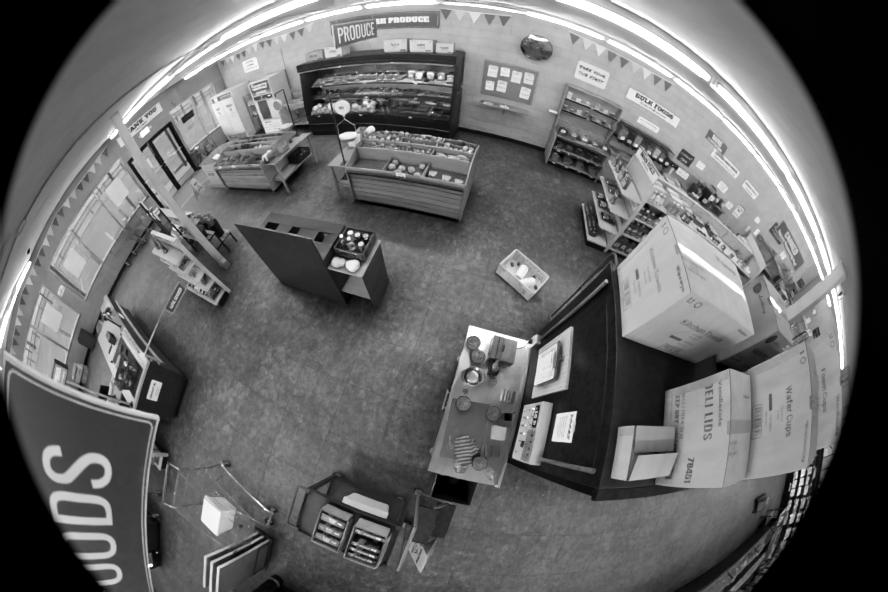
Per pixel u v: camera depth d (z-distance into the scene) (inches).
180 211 86.13
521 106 167.97
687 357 29.48
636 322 29.86
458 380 73.44
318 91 179.91
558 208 160.28
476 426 66.95
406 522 76.14
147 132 109.51
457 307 123.67
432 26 121.05
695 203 91.12
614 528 66.93
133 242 145.57
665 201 97.70
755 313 19.73
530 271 131.78
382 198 146.75
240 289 127.20
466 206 156.60
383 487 85.34
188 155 182.98
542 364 58.04
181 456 77.56
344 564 65.18
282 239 83.68
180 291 89.51
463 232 145.96
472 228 147.63
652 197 96.23
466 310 122.98
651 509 67.05
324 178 172.61
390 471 88.82
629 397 28.55
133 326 89.21
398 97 173.32
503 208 156.95
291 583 54.39
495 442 64.68
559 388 46.62
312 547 67.90
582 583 52.48
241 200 166.64
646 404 27.72
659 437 21.75
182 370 101.41
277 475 83.50
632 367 30.68
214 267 135.11
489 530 75.50
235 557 42.44
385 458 91.40
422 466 90.18
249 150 144.96
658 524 60.35
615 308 35.45
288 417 96.97
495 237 144.80
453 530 76.16
